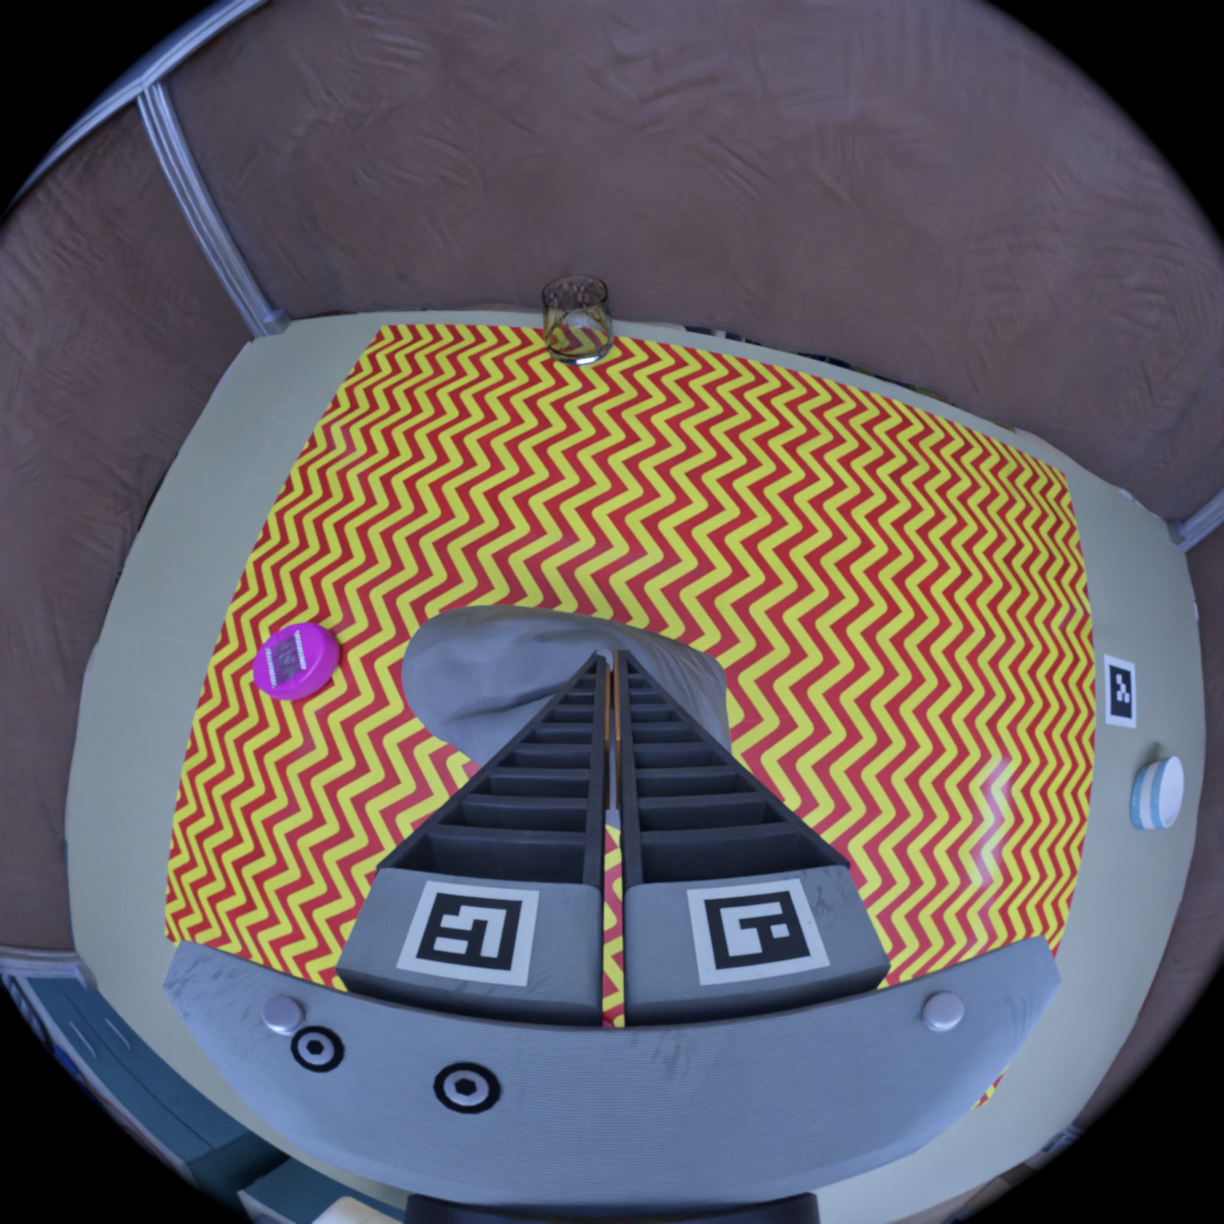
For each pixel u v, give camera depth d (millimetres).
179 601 518
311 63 237
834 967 51
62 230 172
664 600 495
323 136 364
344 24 188
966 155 253
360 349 655
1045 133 156
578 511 533
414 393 608
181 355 554
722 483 540
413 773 442
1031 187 238
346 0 146
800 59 232
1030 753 415
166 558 544
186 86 165
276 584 518
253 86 238
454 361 626
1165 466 428
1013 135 189
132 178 246
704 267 538
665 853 82
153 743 450
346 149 394
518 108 351
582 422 575
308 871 405
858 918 59
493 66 294
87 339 341
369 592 509
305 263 598
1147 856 326
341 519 543
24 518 322
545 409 585
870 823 409
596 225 501
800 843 80
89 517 457
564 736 122
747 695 459
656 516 528
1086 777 393
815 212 409
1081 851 359
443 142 403
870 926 57
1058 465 554
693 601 494
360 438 586
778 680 463
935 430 568
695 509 529
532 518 532
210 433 624
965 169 271
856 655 468
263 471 582
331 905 393
